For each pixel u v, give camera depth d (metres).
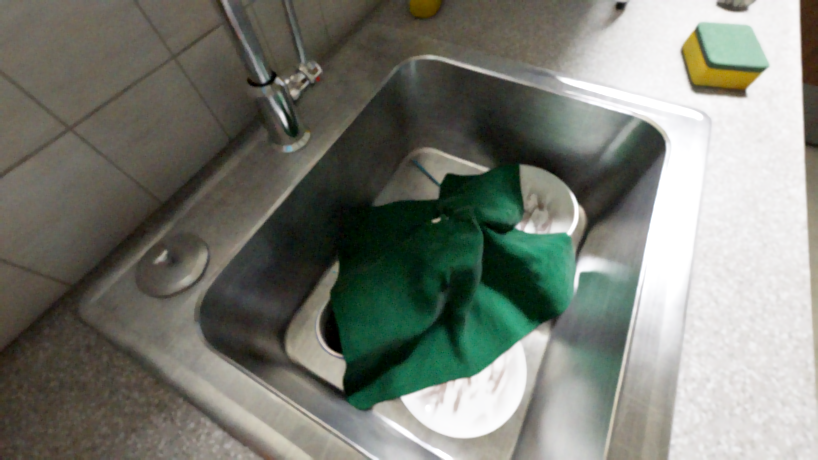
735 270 0.299
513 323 0.431
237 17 0.271
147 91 0.301
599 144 0.453
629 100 0.412
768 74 0.430
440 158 0.603
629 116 0.408
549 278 0.418
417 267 0.393
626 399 0.249
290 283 0.428
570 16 0.515
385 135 0.507
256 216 0.344
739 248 0.310
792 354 0.263
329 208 0.444
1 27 0.215
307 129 0.397
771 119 0.390
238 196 0.358
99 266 0.324
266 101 0.328
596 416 0.264
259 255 0.357
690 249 0.307
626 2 0.512
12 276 0.270
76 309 0.303
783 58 0.444
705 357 0.264
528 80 0.439
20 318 0.287
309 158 0.383
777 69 0.434
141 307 0.299
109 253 0.329
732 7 0.509
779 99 0.406
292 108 0.355
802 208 0.329
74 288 0.313
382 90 0.452
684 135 0.380
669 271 0.298
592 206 0.515
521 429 0.387
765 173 0.352
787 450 0.233
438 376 0.413
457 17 0.526
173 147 0.343
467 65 0.462
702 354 0.265
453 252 0.389
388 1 0.558
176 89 0.322
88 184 0.290
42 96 0.243
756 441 0.236
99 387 0.269
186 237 0.327
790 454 0.232
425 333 0.429
